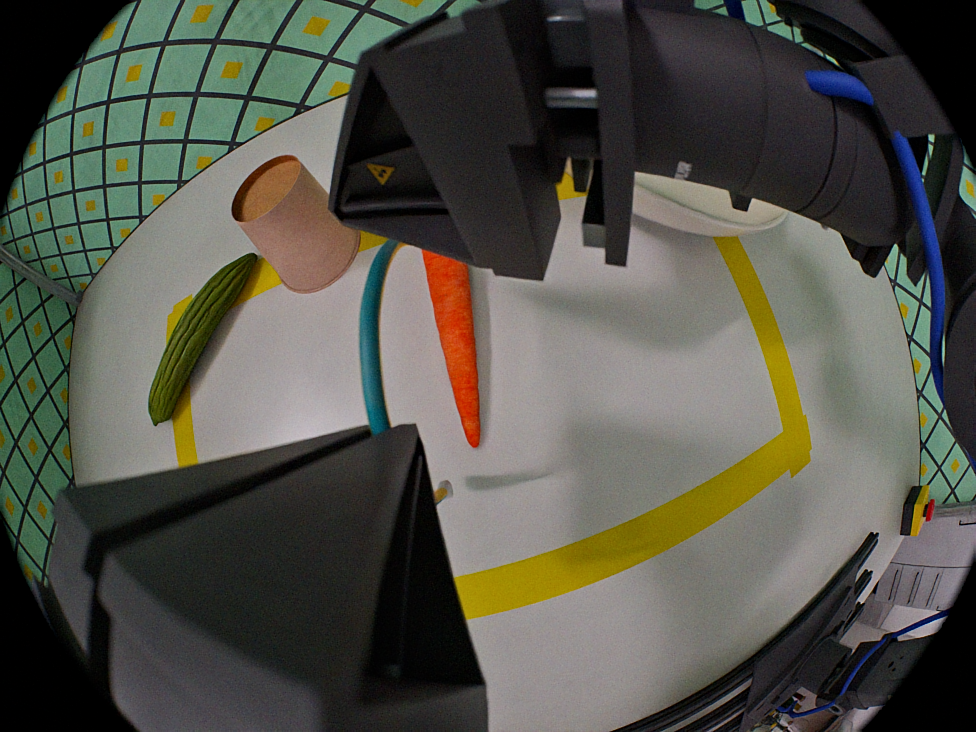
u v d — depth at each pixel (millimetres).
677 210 177
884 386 223
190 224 256
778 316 236
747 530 198
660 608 188
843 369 227
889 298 254
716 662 169
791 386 222
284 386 220
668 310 234
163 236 256
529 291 235
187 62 111
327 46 208
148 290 240
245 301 234
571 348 227
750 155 52
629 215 66
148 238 258
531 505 206
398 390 221
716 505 204
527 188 63
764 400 220
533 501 207
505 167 55
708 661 170
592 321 231
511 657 181
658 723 140
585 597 192
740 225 174
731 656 169
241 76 184
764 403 220
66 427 185
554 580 195
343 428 215
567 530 203
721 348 229
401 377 222
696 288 239
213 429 212
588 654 181
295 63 210
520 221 69
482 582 195
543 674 177
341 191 102
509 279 237
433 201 93
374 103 58
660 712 155
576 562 198
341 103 287
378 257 104
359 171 92
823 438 212
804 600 175
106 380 216
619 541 200
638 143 65
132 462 198
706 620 182
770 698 114
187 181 271
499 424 217
